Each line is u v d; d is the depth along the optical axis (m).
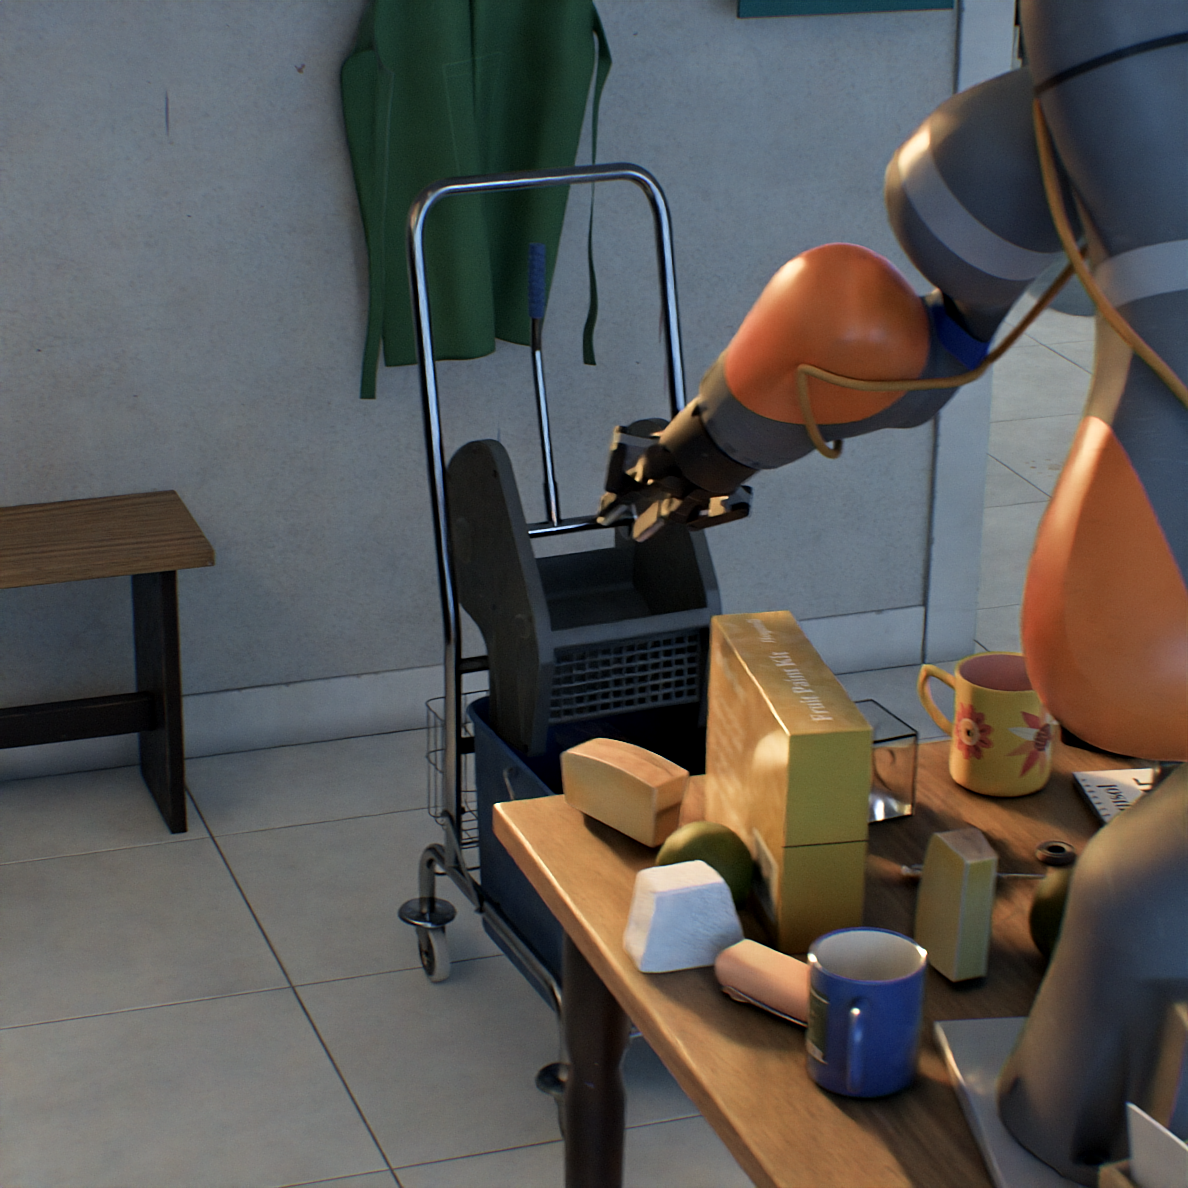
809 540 4.572
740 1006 2.163
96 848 4.051
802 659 2.299
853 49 4.305
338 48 4.039
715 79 4.247
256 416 4.189
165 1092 3.461
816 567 4.593
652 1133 3.402
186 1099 3.447
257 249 4.102
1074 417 5.897
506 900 3.505
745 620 2.371
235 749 4.347
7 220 3.964
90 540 3.967
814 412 2.197
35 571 3.868
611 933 2.265
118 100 3.959
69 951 3.775
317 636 4.342
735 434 2.259
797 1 4.178
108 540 3.968
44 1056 3.529
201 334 4.117
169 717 4.030
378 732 4.418
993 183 2.019
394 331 4.147
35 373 4.054
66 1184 3.270
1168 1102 1.848
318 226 4.121
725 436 2.268
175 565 3.934
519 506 3.399
